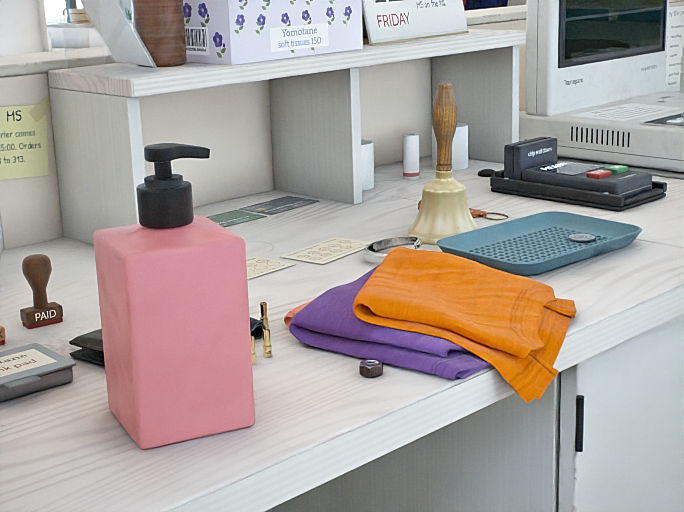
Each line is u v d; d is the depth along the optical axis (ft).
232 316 2.335
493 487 3.490
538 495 3.367
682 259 3.564
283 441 2.348
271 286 3.420
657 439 3.582
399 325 2.768
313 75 4.470
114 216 3.836
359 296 2.803
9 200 3.937
